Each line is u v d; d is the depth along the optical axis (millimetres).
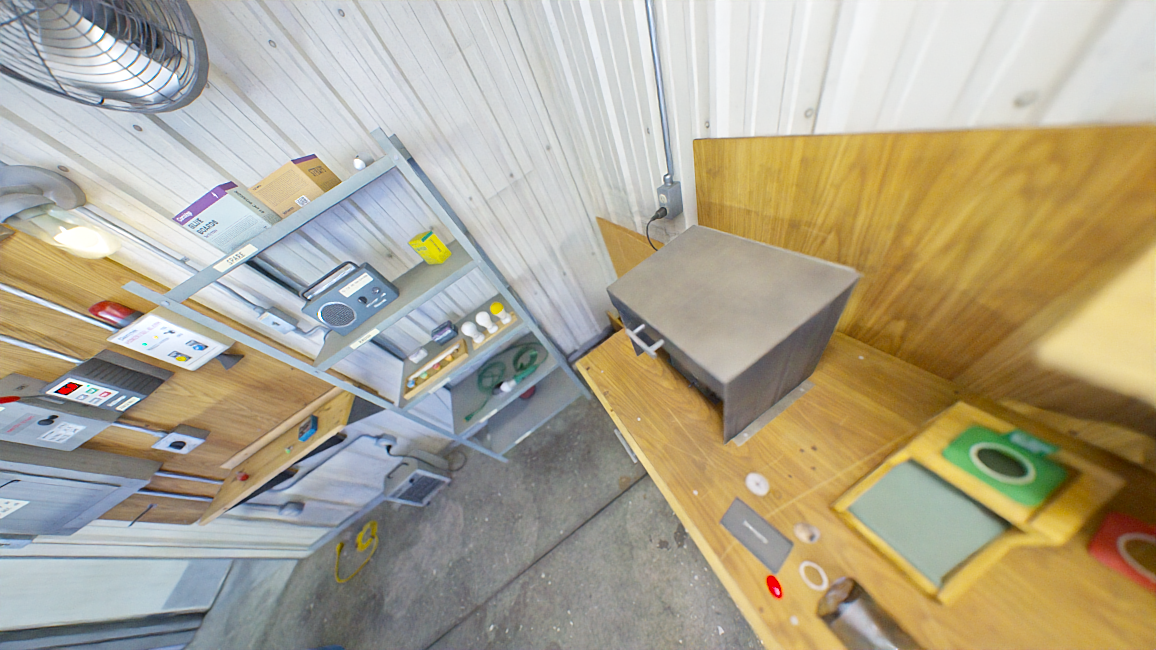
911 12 320
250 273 984
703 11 499
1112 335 152
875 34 351
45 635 1471
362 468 1727
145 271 880
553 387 1791
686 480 559
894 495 413
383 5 813
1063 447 395
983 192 333
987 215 341
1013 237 335
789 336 388
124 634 1646
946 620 346
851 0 340
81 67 555
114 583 1694
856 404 525
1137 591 310
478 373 1652
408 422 1697
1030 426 420
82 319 828
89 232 712
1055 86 273
